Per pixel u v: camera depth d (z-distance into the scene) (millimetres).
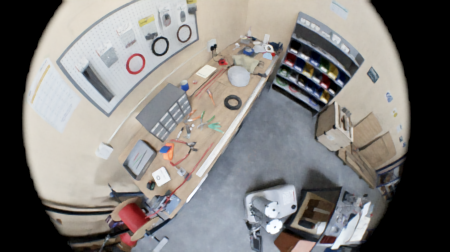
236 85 1215
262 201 1006
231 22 1347
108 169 811
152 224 708
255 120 2042
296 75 1842
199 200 1466
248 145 1841
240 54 1492
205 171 849
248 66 1352
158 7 508
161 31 674
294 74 1852
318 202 969
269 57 1501
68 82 276
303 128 1940
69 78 263
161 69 937
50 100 169
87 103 465
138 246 928
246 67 1349
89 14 173
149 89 939
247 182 1577
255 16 1474
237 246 1077
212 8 921
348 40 693
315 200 1054
